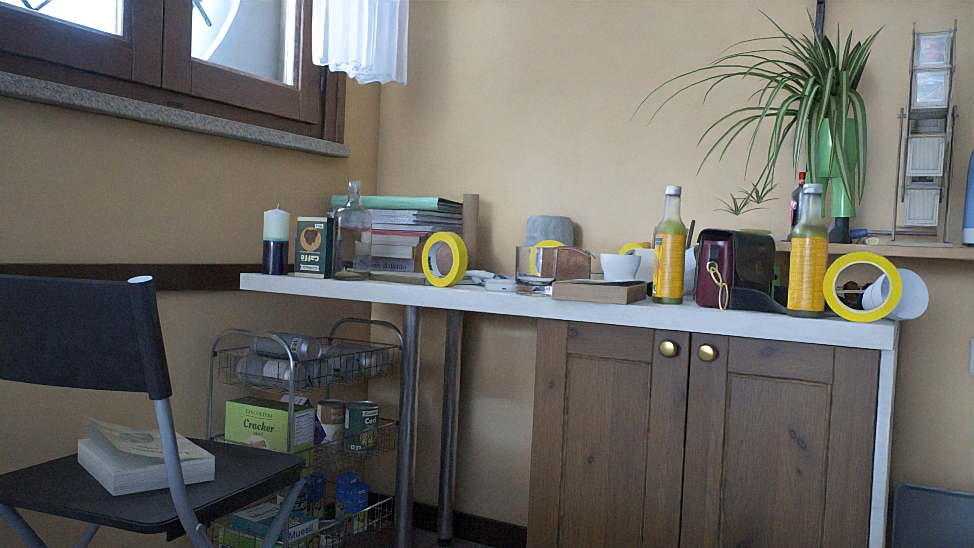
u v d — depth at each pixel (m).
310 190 2.146
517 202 2.184
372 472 2.428
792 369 1.269
